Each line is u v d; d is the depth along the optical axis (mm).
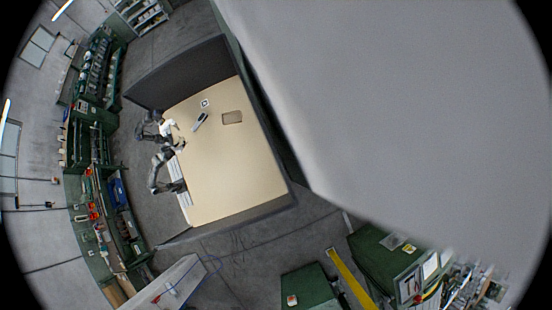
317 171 597
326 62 213
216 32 2622
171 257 2091
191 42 2600
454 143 78
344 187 385
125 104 2444
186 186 1392
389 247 1297
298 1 171
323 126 352
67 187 1012
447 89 68
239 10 501
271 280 2072
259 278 2076
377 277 1227
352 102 205
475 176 61
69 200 986
